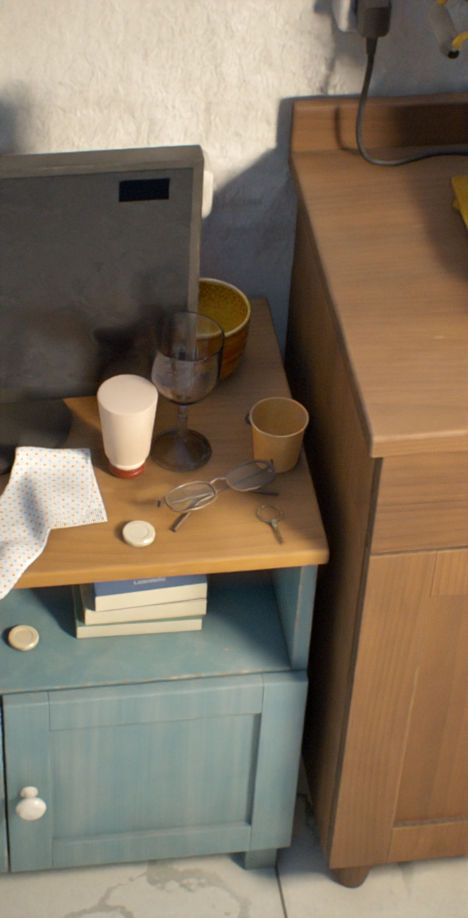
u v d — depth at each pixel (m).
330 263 2.402
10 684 2.550
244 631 2.620
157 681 2.568
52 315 2.405
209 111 2.513
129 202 2.315
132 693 2.552
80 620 2.595
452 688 2.540
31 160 2.277
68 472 2.470
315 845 2.900
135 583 2.574
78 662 2.577
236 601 2.652
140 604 2.582
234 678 2.574
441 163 2.534
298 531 2.431
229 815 2.745
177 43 2.444
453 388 2.274
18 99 2.463
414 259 2.413
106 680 2.560
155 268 2.381
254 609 2.645
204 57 2.462
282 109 2.526
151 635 2.610
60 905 2.818
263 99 2.513
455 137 2.552
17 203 2.295
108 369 2.470
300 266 2.617
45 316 2.404
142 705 2.563
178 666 2.579
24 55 2.424
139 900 2.829
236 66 2.476
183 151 2.298
